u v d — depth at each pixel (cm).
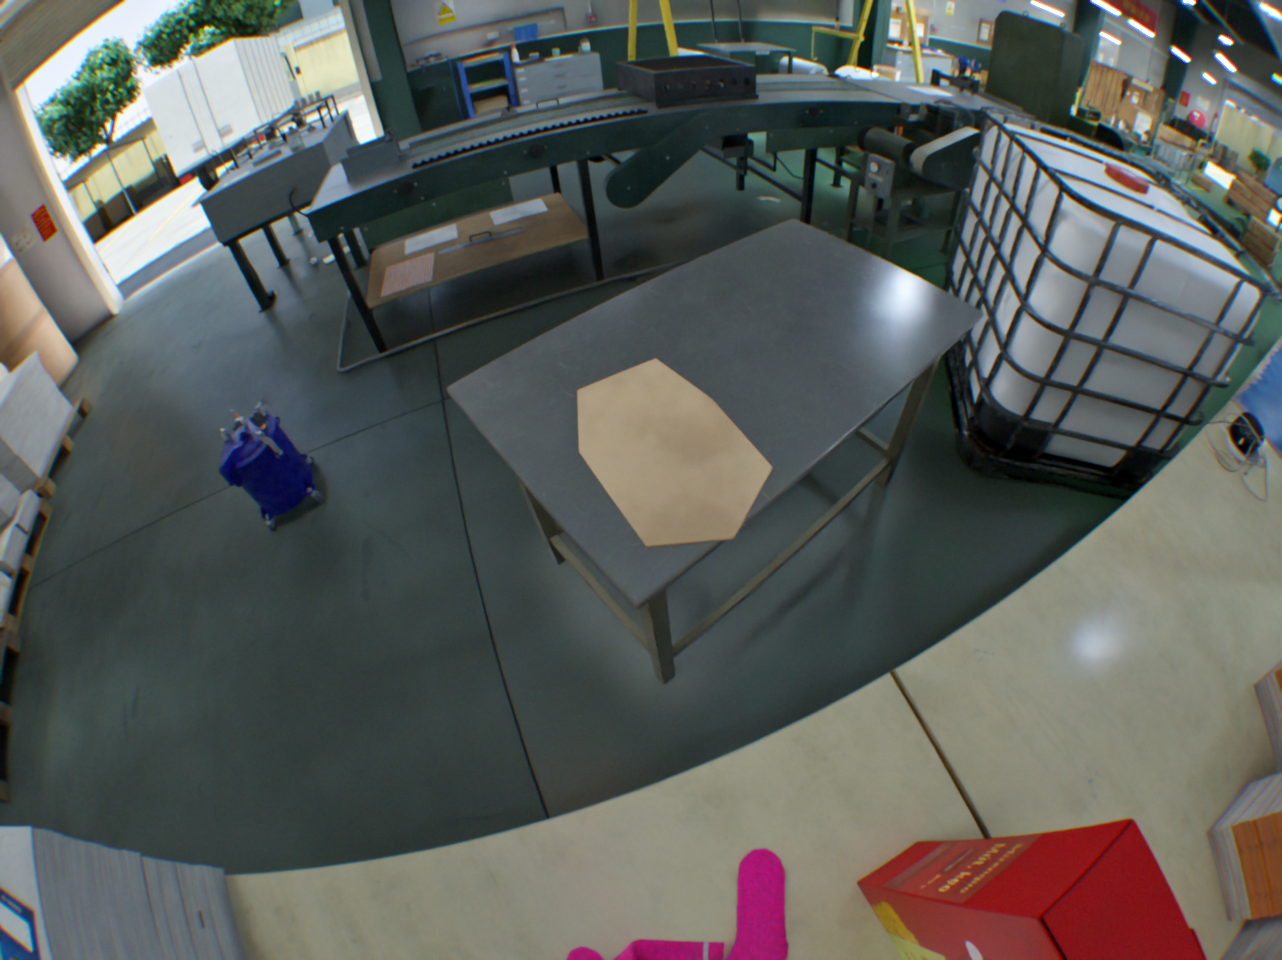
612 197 245.7
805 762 68.7
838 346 119.3
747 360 117.5
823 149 434.4
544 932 54.3
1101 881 19.8
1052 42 237.1
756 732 139.6
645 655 157.1
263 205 268.6
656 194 367.0
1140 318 116.9
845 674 147.8
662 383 113.4
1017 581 159.4
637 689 150.4
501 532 188.5
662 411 108.2
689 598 168.3
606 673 154.1
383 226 213.8
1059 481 183.8
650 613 106.9
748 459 99.0
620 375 116.0
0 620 141.0
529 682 153.2
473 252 273.0
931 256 297.5
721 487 95.4
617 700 148.6
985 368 178.9
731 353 119.3
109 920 24.3
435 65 423.6
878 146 239.3
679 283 139.4
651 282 140.5
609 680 152.7
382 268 276.3
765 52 420.8
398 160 219.5
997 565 164.3
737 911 55.2
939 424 207.4
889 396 108.2
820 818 63.1
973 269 189.6
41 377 228.4
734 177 384.3
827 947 50.3
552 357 122.7
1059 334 131.7
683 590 170.2
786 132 251.2
